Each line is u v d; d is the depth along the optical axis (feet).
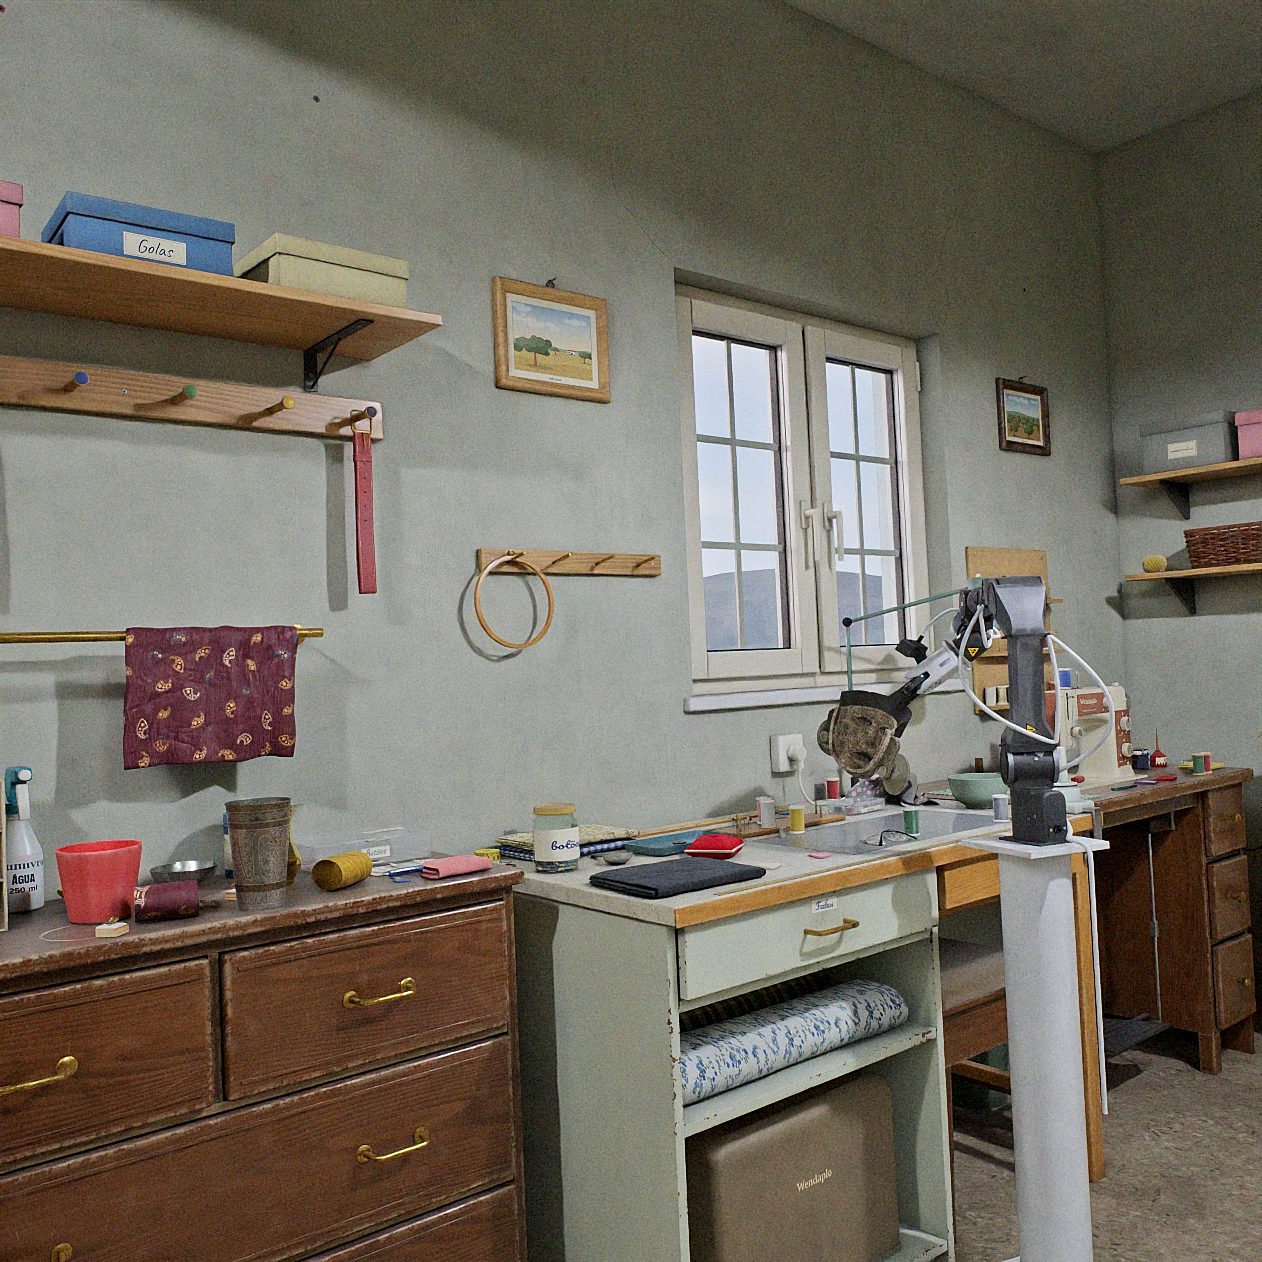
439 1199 5.470
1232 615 11.554
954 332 10.706
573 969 6.035
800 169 9.440
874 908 6.344
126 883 4.987
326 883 5.450
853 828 7.559
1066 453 11.860
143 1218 4.626
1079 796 7.873
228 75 6.397
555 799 7.544
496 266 7.473
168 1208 4.689
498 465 7.400
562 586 7.673
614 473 8.011
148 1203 4.641
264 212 6.488
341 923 5.282
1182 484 11.786
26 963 4.390
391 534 6.887
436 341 7.157
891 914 6.434
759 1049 6.000
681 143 8.594
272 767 6.346
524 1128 6.409
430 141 7.206
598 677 7.825
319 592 6.576
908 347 10.652
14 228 4.978
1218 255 11.612
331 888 5.439
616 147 8.183
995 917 10.622
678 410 8.429
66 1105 4.470
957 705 10.422
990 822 7.558
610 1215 5.819
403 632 6.903
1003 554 10.955
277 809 5.092
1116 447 12.464
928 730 10.129
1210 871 9.629
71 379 5.731
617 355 8.086
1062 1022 5.978
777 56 9.334
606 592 7.909
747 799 8.665
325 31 6.788
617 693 7.923
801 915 5.970
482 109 7.469
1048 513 11.578
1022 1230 6.092
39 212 5.739
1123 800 8.607
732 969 5.638
